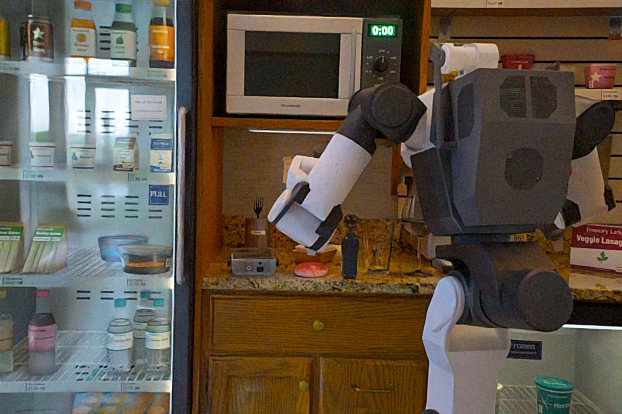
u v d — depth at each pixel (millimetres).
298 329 1914
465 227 1437
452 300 1456
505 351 1558
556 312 1323
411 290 1890
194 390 1906
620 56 2459
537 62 2464
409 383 1932
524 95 1369
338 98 2056
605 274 2122
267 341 1915
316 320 1889
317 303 1908
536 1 2236
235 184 2490
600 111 1527
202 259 1891
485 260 1387
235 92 2037
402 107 1403
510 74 1365
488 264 1378
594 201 1690
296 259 2144
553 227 2108
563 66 2458
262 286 1882
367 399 1934
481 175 1358
